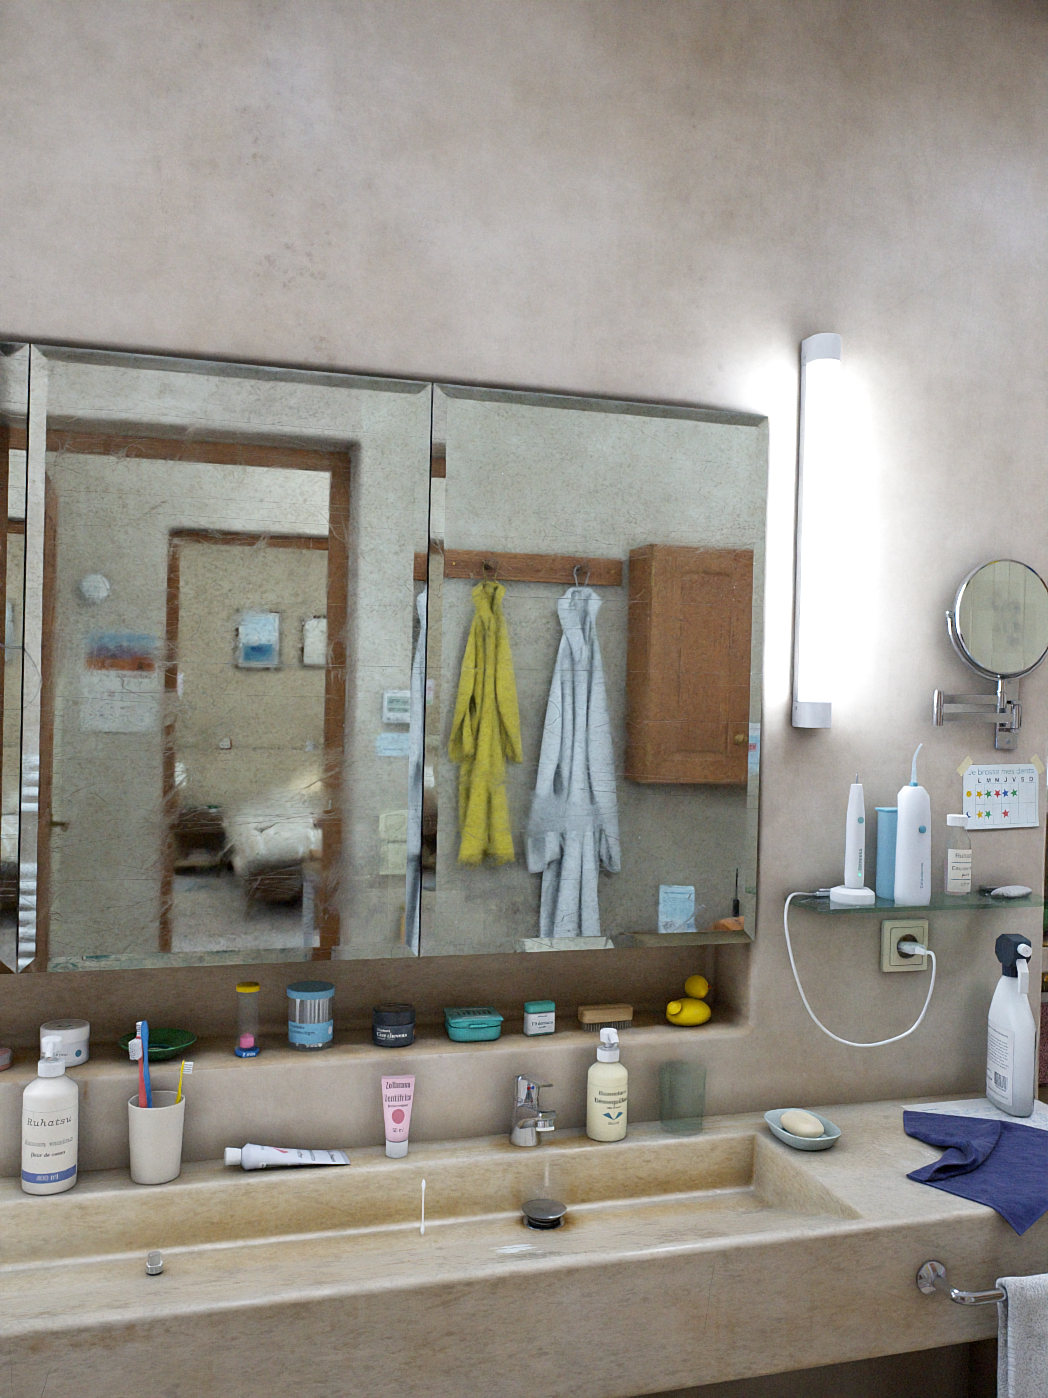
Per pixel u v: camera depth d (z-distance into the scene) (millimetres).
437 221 1729
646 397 1828
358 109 1694
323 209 1682
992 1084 1942
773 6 1879
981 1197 1586
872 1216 1527
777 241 1887
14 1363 1214
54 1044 1545
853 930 1945
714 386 1859
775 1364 1466
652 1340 1418
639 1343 1413
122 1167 1623
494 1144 1738
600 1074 1759
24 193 1569
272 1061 1685
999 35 2001
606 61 1800
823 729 1924
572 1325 1388
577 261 1791
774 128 1882
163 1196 1559
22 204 1569
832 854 1932
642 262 1822
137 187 1610
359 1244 1587
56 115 1579
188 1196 1568
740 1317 1451
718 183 1856
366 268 1700
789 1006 1913
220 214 1641
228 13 1640
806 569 1873
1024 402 2025
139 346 1615
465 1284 1350
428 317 1727
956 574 1991
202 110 1632
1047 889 2561
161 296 1621
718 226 1857
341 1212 1624
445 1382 1345
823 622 1857
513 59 1758
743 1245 1451
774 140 1883
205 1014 1788
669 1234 1549
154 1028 1767
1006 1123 1842
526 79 1764
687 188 1841
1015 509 2023
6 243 1564
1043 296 2033
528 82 1765
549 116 1775
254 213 1655
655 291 1828
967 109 1984
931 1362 2001
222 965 1794
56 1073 1547
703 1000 2022
